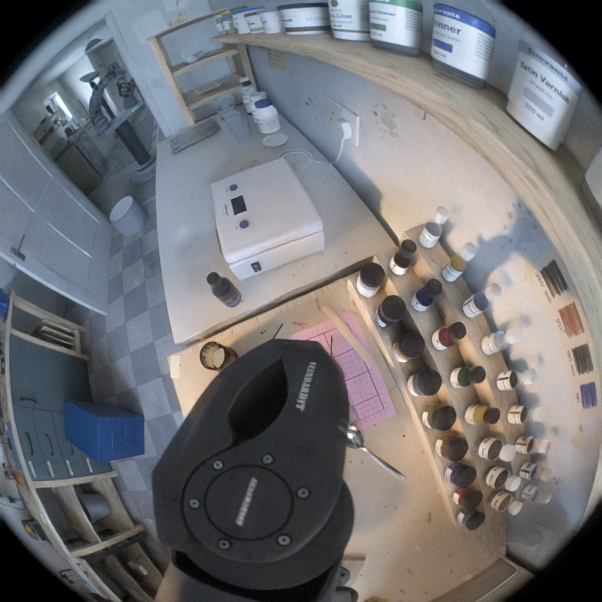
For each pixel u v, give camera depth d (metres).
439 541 0.265
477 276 0.320
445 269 0.323
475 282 0.330
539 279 0.189
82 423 0.862
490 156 0.080
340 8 0.106
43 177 0.891
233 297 0.480
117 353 1.480
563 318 0.157
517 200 0.181
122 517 0.885
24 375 0.735
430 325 0.363
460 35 0.051
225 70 1.157
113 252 1.837
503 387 0.250
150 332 1.500
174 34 0.667
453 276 0.315
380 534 0.308
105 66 1.798
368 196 0.571
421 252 0.360
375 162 0.456
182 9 0.465
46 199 0.959
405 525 0.307
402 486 0.346
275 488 0.058
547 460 0.166
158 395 1.343
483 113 0.078
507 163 0.071
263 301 0.511
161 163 0.774
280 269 0.531
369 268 0.392
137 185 2.156
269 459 0.067
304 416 0.083
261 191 0.483
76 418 0.875
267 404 0.121
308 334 0.473
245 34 0.302
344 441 0.072
